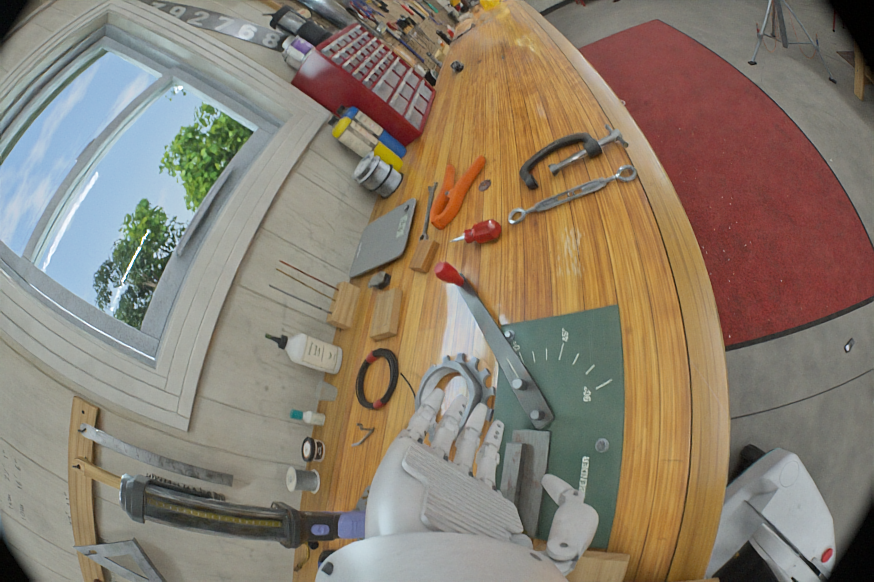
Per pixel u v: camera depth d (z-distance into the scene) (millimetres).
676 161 997
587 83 412
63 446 148
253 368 522
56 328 199
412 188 720
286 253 634
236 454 440
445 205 564
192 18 407
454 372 377
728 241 723
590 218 320
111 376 281
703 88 891
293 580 385
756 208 625
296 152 676
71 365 212
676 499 132
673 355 194
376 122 832
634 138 303
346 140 745
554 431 244
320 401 602
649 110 1188
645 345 219
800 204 424
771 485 187
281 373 566
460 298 429
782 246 504
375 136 813
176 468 311
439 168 664
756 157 626
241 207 551
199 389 424
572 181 362
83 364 237
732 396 552
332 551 356
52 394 163
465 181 525
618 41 1557
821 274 323
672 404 177
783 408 361
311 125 724
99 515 148
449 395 365
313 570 366
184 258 497
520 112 527
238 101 624
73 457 154
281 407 544
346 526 233
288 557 416
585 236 317
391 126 842
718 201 788
